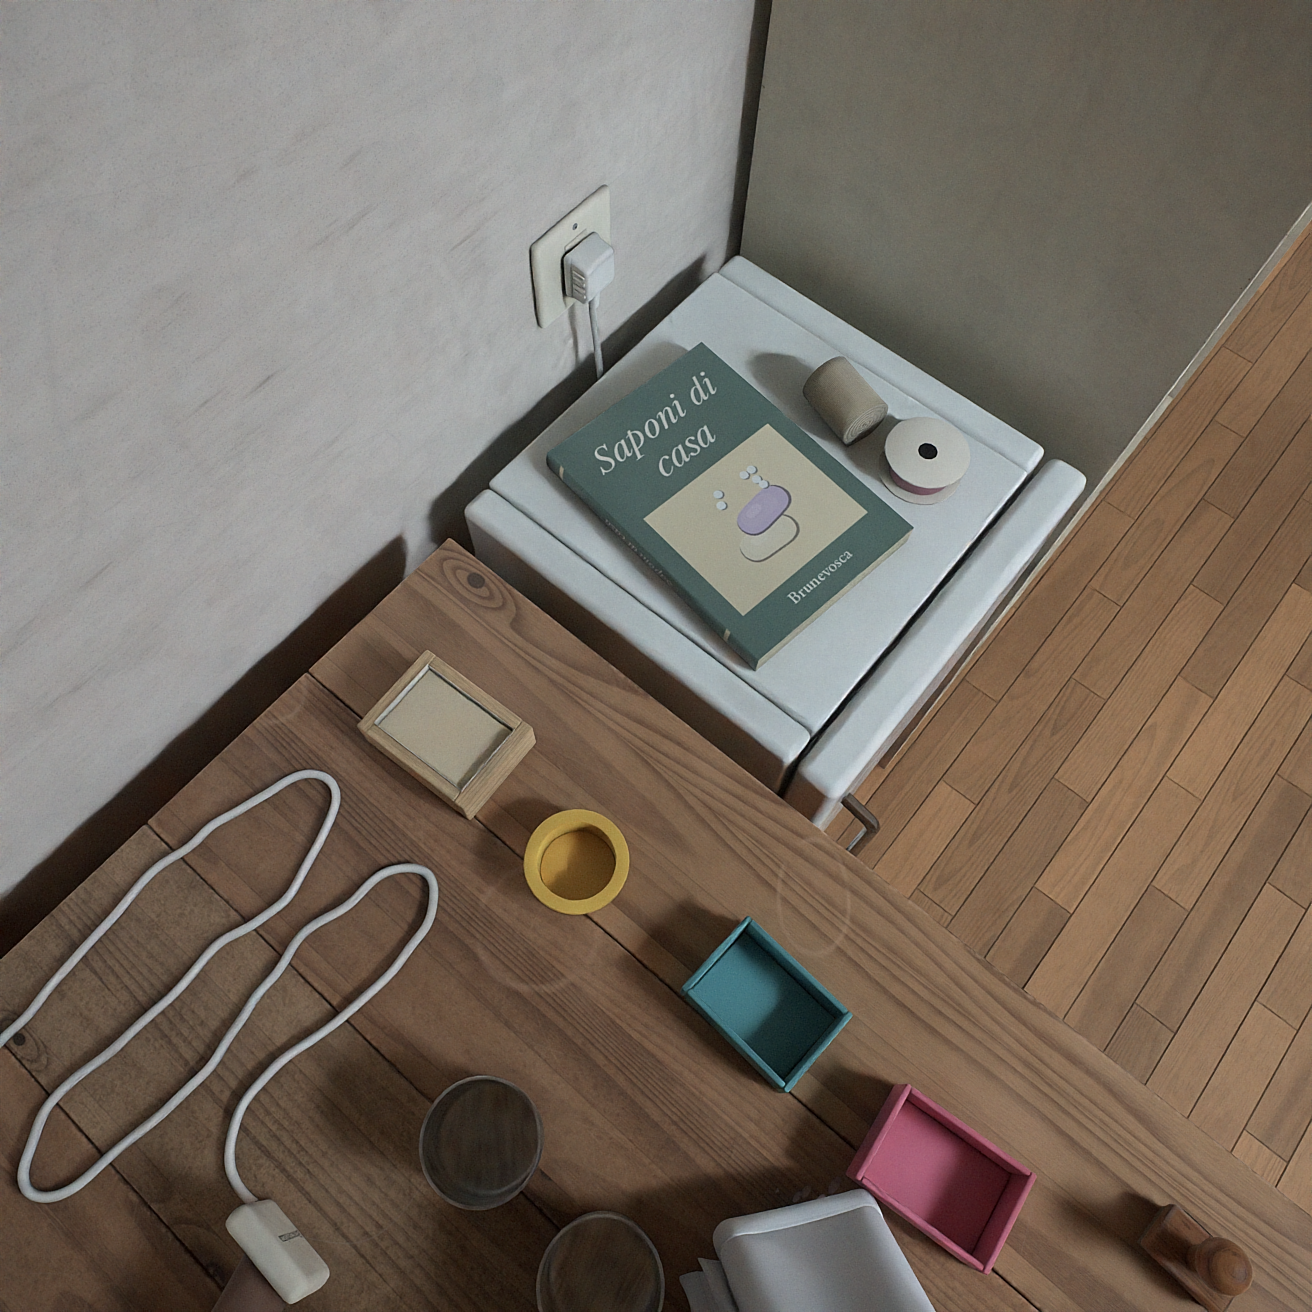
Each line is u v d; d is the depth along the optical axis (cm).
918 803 163.5
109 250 48.2
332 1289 60.5
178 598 67.5
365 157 57.0
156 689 71.6
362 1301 60.3
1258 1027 150.8
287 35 48.6
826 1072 65.6
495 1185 62.7
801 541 79.0
